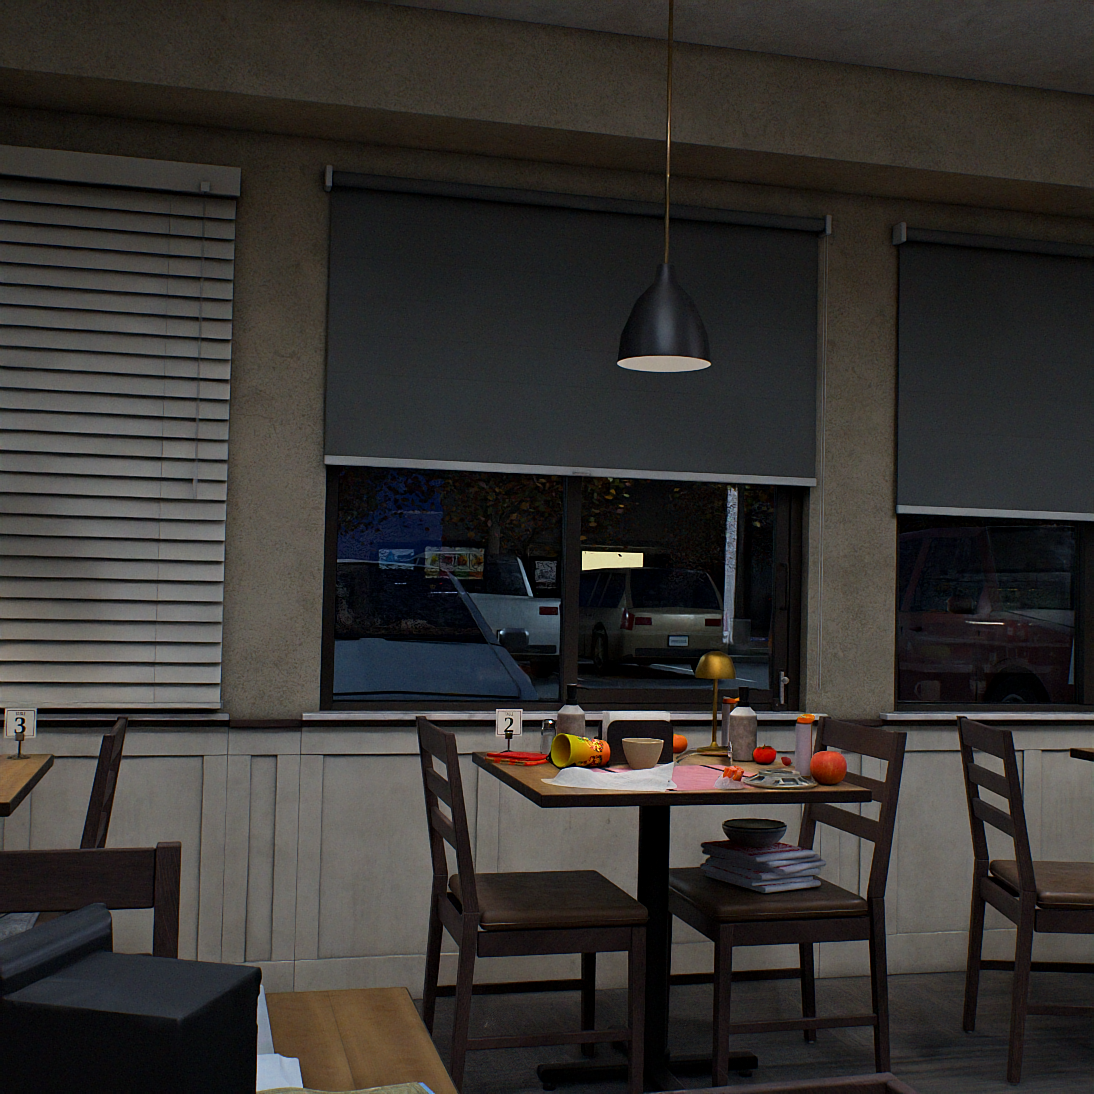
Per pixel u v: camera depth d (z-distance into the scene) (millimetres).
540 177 4043
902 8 3599
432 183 3904
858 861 4231
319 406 3863
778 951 4145
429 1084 1151
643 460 4078
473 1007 3806
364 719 3820
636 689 4131
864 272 4298
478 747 3935
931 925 4286
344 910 3836
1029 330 4422
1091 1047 3586
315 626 3842
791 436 4200
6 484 3603
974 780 3649
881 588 4281
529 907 3011
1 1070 667
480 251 3978
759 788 2990
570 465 4022
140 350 3694
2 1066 667
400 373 3905
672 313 3231
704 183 4172
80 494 3643
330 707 3896
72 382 3653
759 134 3897
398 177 3887
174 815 3729
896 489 4304
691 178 4162
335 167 3893
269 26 3561
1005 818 3402
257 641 3802
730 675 3584
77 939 731
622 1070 3214
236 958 3751
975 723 3568
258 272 3831
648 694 4140
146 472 3690
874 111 3990
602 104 3782
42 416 3636
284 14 3572
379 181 3866
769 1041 3573
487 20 3707
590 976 3414
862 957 4213
